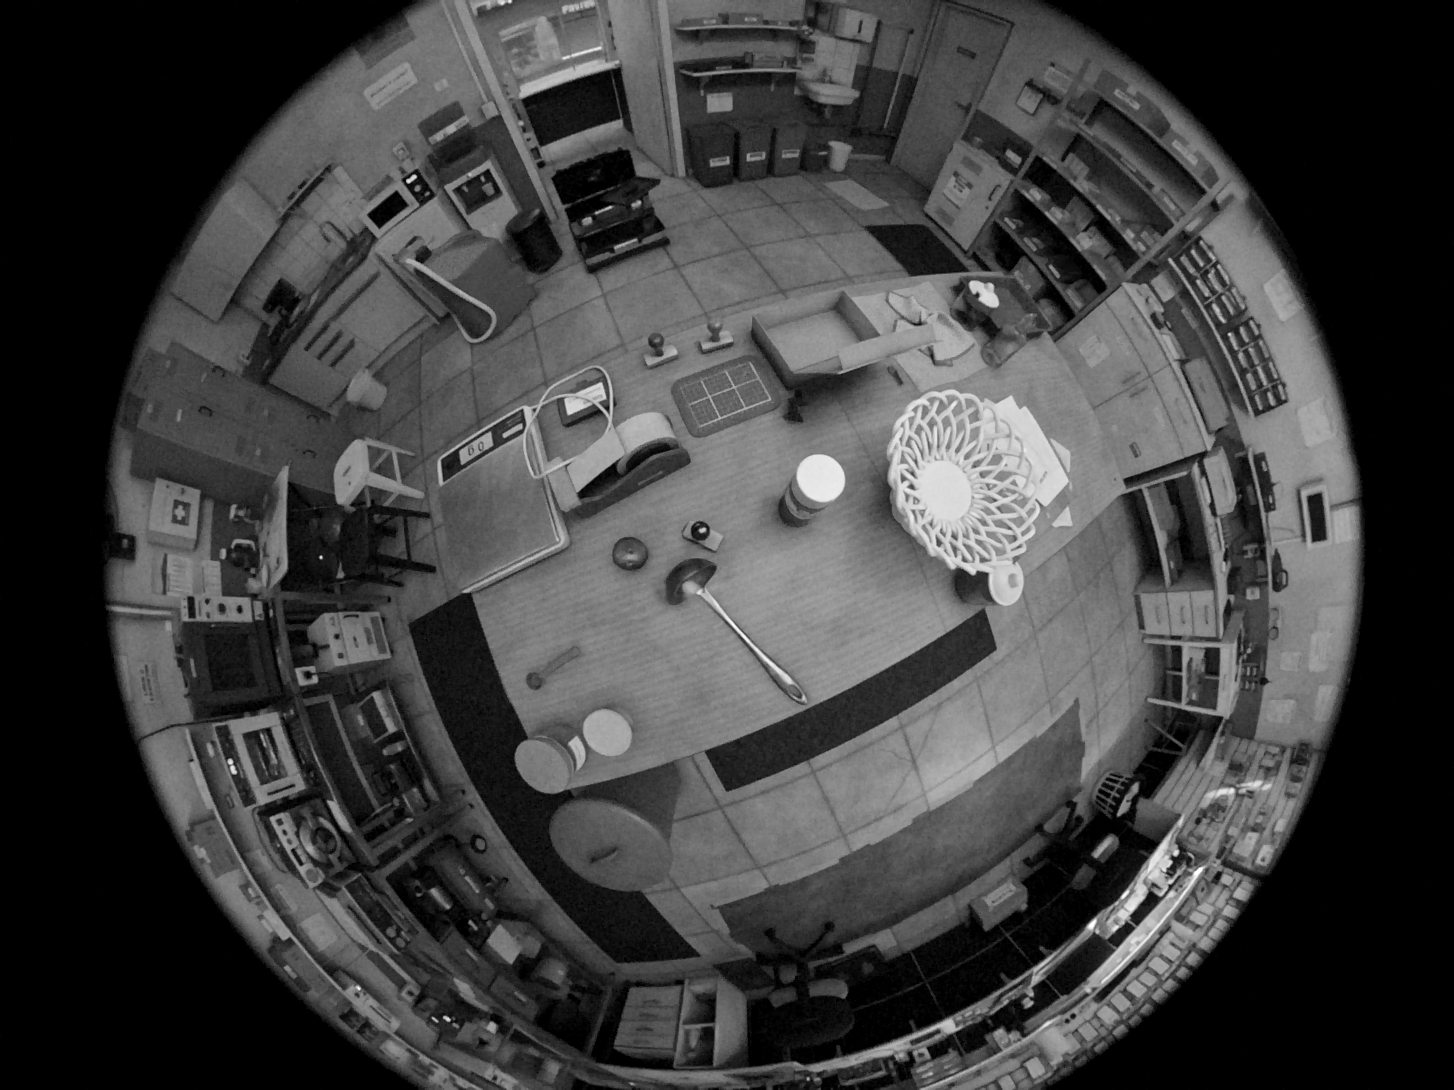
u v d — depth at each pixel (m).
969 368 0.648
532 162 1.226
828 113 1.290
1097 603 1.458
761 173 1.783
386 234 0.887
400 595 1.480
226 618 0.395
